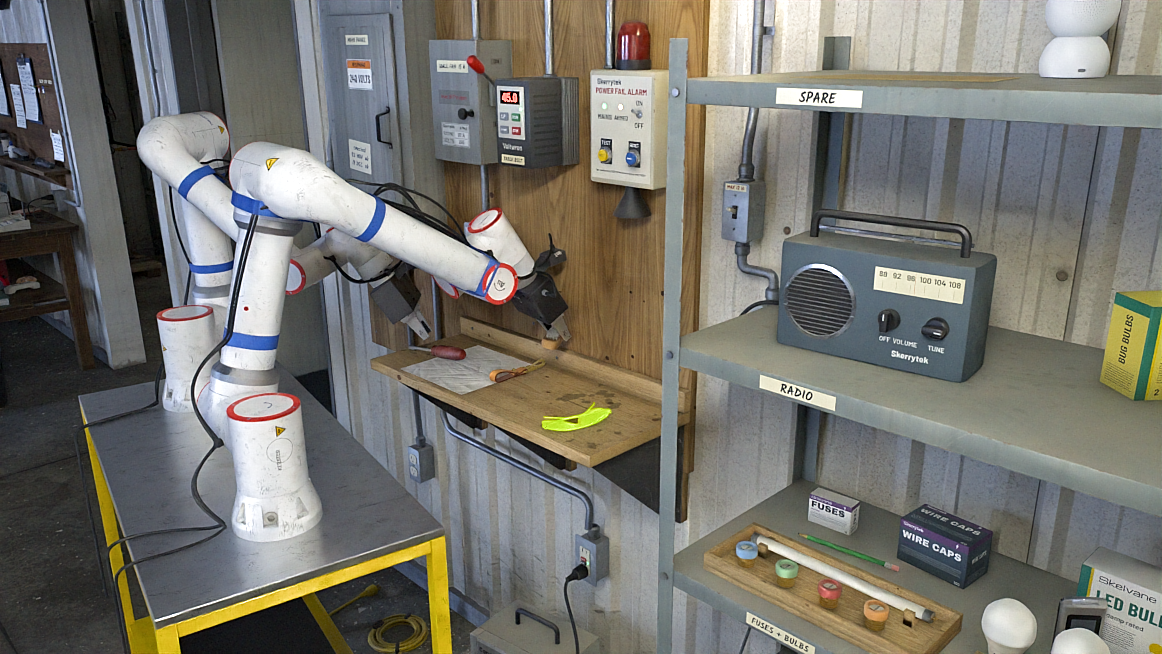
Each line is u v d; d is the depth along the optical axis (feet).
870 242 3.900
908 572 4.436
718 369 3.971
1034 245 4.212
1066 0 3.410
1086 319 4.075
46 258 17.143
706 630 6.406
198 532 4.964
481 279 5.397
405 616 8.625
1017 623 3.476
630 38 5.270
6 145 16.206
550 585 7.601
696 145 5.352
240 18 10.925
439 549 5.009
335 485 5.471
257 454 4.763
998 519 4.640
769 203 5.208
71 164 14.352
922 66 4.412
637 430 5.585
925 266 3.593
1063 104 2.750
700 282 5.670
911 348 3.713
